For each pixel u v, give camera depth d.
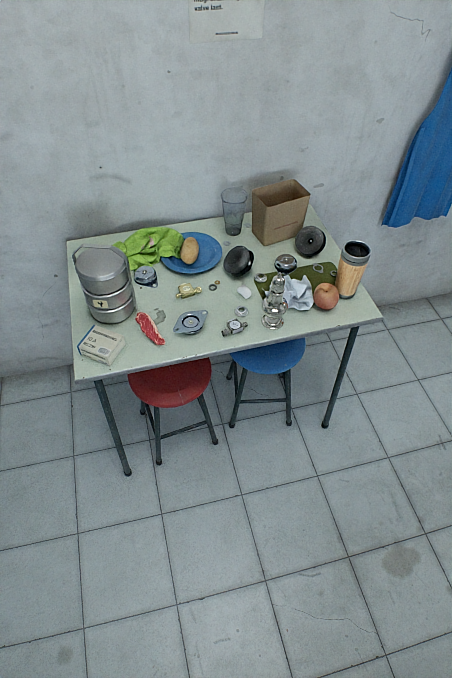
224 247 1.546
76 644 1.426
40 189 1.430
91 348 1.215
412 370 2.135
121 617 1.479
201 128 1.407
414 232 2.018
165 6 1.126
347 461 1.843
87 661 1.397
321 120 1.484
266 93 1.370
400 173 1.685
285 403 2.016
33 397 2.021
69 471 1.804
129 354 1.253
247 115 1.410
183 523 1.681
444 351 2.209
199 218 1.674
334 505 1.728
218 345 1.276
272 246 1.552
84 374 1.209
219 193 1.611
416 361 2.169
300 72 1.343
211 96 1.337
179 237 1.541
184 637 1.445
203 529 1.668
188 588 1.540
